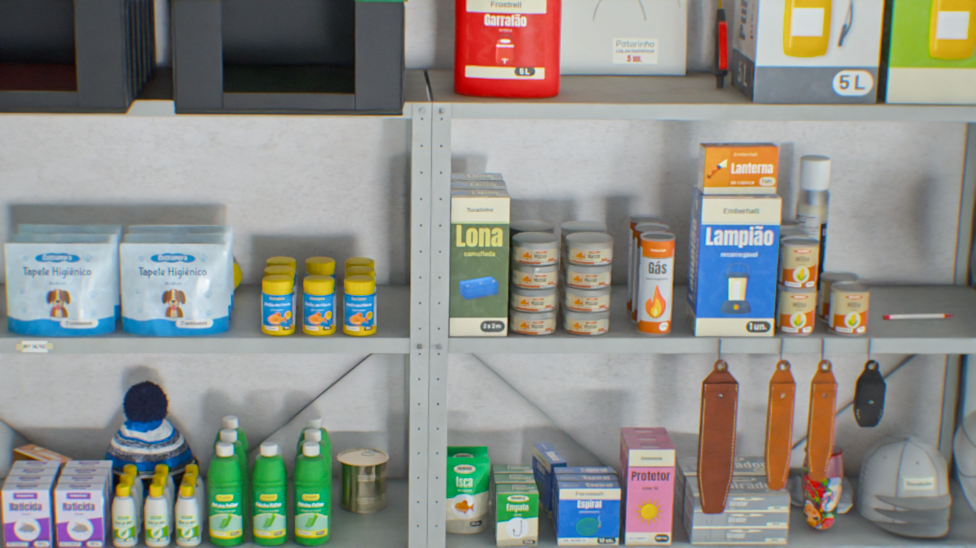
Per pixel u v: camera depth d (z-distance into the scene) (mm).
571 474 3829
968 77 3559
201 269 3609
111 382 4040
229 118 3895
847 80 3556
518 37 3530
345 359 4052
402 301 3877
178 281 3607
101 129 3888
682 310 3845
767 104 3541
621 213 3992
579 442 4123
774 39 3525
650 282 3643
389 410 4089
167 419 4070
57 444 4073
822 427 3687
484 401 4093
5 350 3599
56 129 3884
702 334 3673
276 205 3951
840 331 3692
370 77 3339
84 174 3913
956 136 3981
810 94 3559
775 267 3641
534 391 4093
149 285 3606
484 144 3936
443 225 3569
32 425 4058
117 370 4034
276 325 3627
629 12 3823
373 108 3355
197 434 4082
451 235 3593
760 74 3542
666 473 3749
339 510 3939
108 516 3807
